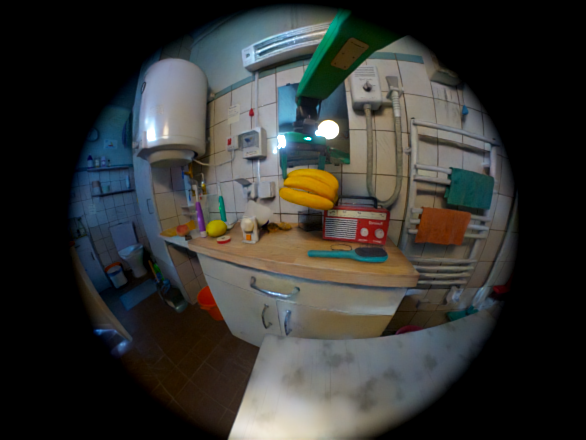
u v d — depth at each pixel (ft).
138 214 4.945
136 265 3.888
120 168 3.560
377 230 1.250
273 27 1.121
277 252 1.286
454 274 1.350
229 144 2.123
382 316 1.076
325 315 1.292
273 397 0.368
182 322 2.663
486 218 0.940
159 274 2.984
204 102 1.734
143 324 2.180
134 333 1.818
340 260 1.097
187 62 1.030
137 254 3.816
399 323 2.249
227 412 1.010
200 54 1.645
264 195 2.186
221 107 2.049
